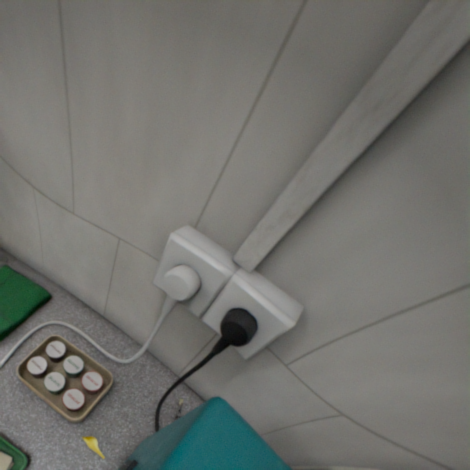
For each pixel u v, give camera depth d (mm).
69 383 412
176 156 180
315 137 143
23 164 292
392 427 221
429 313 162
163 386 439
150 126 181
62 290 486
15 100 252
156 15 161
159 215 220
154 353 447
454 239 144
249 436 171
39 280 490
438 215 141
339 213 151
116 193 232
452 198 138
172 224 219
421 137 133
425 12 117
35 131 253
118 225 265
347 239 155
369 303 168
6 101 261
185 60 159
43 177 282
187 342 361
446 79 127
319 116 140
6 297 439
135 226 251
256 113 150
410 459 236
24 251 461
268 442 373
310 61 137
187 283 207
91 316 470
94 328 461
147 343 334
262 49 143
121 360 410
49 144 249
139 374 440
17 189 331
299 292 186
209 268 197
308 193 143
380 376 195
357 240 154
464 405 189
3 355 416
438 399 191
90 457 379
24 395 397
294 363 237
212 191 177
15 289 446
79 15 187
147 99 176
